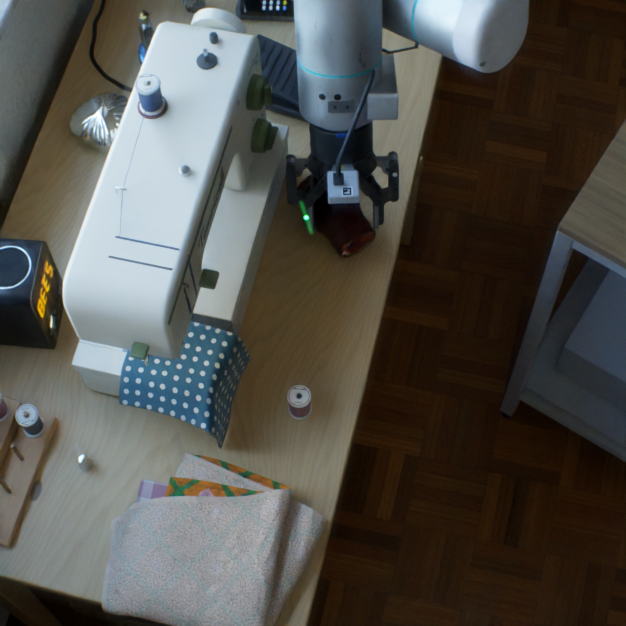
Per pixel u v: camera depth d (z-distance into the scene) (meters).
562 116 2.577
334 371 1.542
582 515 2.212
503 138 2.556
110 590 1.411
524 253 2.441
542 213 2.478
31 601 1.889
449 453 2.270
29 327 1.493
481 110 2.587
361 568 2.182
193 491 1.449
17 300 1.435
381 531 2.210
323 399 1.527
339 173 1.410
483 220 2.474
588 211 1.663
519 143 2.550
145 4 1.795
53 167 1.678
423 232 2.465
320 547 1.448
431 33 1.349
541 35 2.670
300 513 1.443
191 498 1.439
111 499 1.477
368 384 2.331
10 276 1.442
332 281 1.595
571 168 2.522
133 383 1.445
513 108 2.588
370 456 2.271
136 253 1.294
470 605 2.149
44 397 1.535
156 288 1.277
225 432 1.498
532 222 2.470
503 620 2.135
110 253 1.294
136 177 1.333
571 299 2.231
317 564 1.439
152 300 1.276
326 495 1.475
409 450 2.274
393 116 1.417
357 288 1.590
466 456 2.266
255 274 1.578
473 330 2.373
